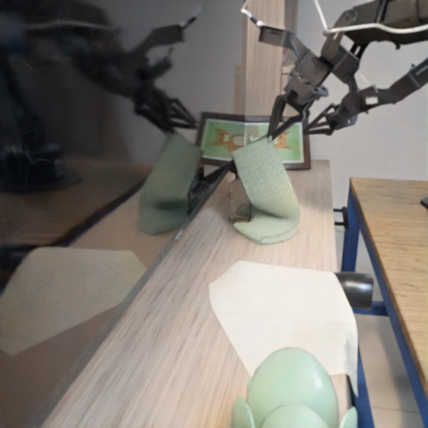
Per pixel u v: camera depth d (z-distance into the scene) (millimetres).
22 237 276
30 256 285
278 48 1324
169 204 561
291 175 1186
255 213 887
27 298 285
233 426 297
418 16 633
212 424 406
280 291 587
